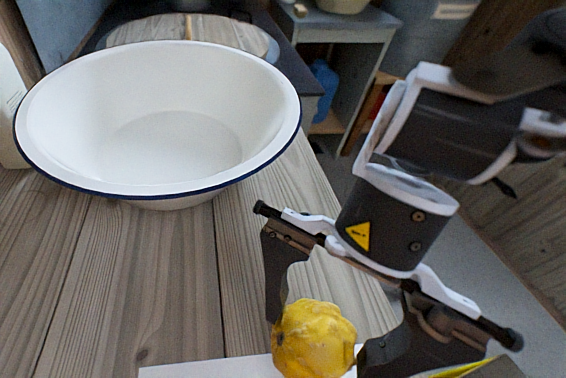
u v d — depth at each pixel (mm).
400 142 159
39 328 259
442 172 160
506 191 1133
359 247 177
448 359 176
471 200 1276
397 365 191
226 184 249
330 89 1355
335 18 1087
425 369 183
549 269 1015
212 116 518
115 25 955
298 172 421
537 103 164
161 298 282
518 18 1087
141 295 283
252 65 451
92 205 365
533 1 1041
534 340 956
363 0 1075
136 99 505
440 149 149
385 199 166
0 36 489
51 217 350
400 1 1158
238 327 264
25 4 530
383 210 167
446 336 165
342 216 195
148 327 262
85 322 263
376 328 267
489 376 504
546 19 161
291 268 309
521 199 1089
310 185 402
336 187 1448
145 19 939
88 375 234
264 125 404
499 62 146
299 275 303
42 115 345
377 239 170
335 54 1542
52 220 346
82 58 439
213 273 303
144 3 1171
